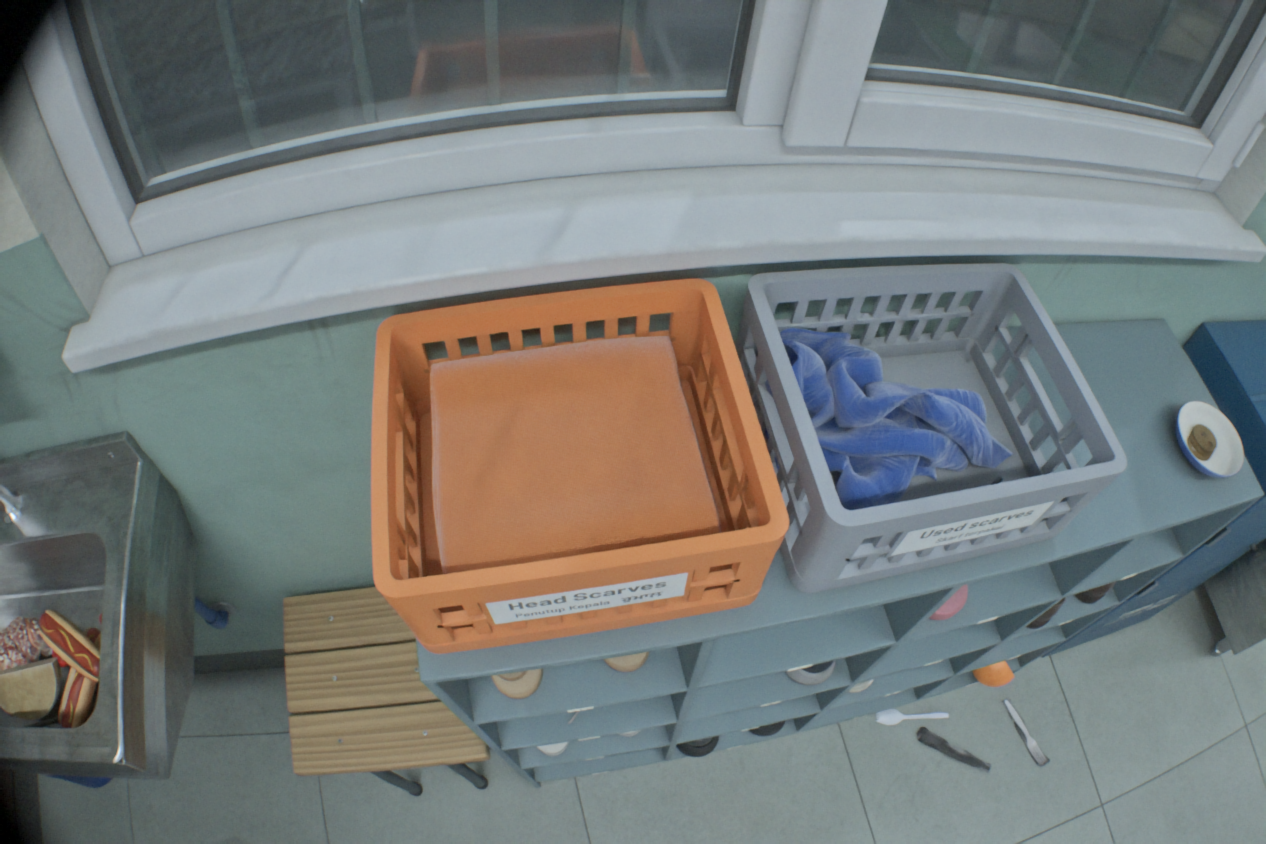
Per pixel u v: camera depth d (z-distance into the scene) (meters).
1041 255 0.824
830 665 1.023
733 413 0.628
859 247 0.686
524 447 0.618
